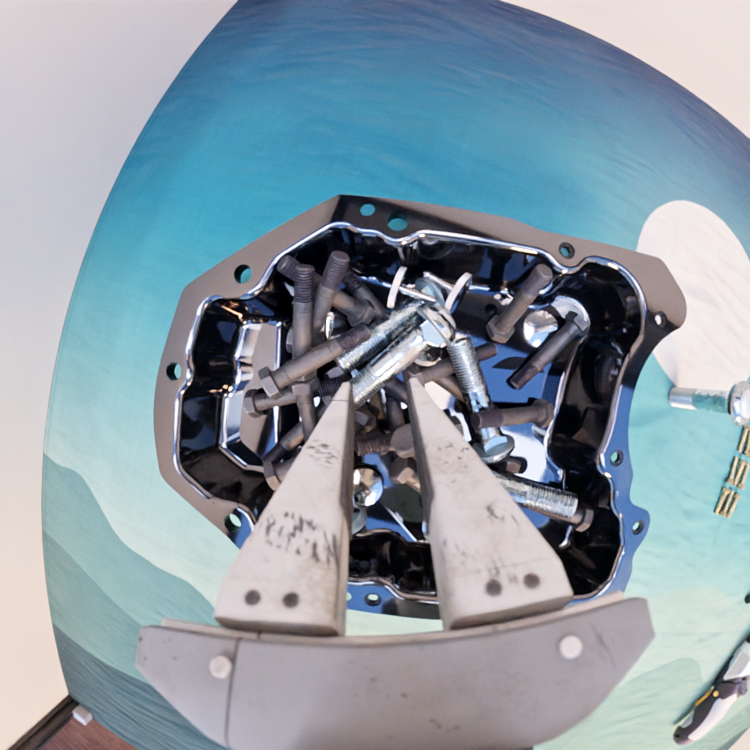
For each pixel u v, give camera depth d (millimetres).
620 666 51
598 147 251
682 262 245
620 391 191
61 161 216
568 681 51
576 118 252
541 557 84
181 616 293
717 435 243
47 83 152
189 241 286
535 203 259
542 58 252
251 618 75
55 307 282
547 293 235
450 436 135
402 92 267
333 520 105
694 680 237
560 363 257
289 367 213
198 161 285
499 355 262
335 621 78
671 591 247
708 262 241
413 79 266
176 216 287
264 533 99
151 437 291
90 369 298
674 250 246
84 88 192
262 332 266
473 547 90
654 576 249
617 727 248
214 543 287
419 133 266
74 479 303
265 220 279
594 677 51
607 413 197
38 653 279
